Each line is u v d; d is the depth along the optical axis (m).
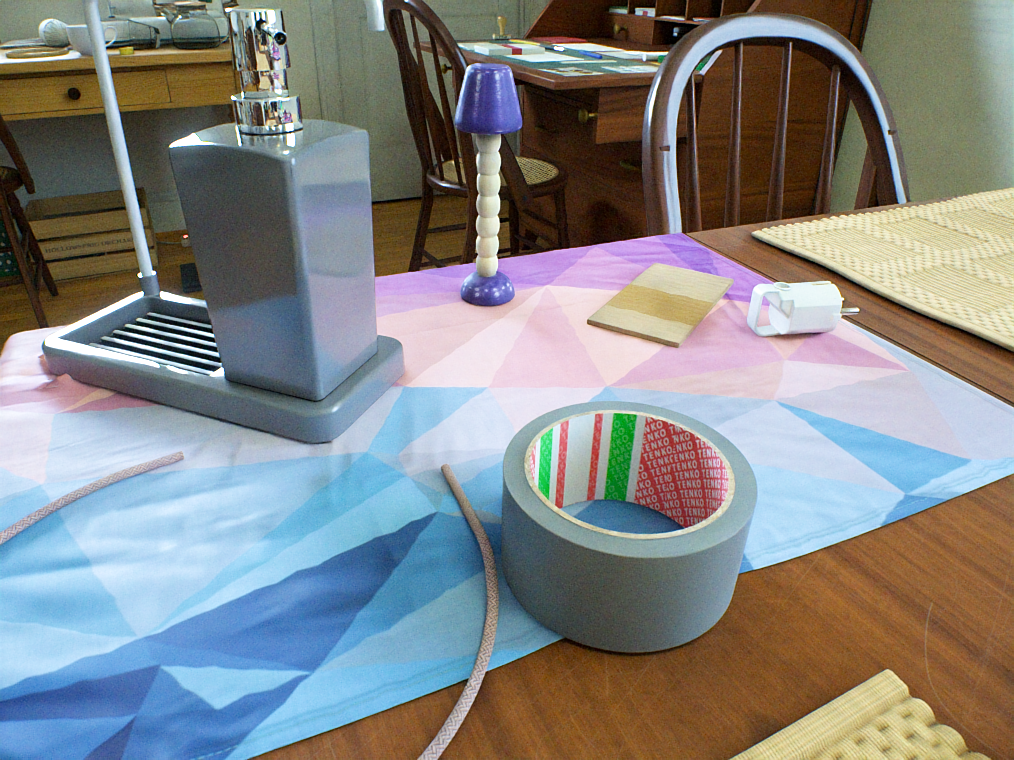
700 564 0.246
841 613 0.283
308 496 0.342
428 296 0.549
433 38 1.674
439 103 3.189
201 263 0.357
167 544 0.312
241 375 0.388
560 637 0.271
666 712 0.245
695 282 0.569
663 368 0.455
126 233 2.474
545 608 0.269
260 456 0.369
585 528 0.251
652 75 1.591
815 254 0.625
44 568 0.297
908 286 0.567
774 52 1.683
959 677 0.256
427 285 0.567
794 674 0.258
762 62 1.683
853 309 0.488
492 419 0.402
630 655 0.265
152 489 0.344
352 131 0.351
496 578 0.292
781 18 0.895
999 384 0.444
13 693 0.245
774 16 0.891
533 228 2.640
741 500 0.265
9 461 0.359
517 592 0.283
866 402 0.422
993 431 0.396
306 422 0.370
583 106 2.148
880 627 0.277
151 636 0.268
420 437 0.386
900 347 0.486
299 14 2.718
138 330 0.473
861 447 0.382
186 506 0.334
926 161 1.726
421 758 0.224
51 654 0.260
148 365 0.409
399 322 0.509
